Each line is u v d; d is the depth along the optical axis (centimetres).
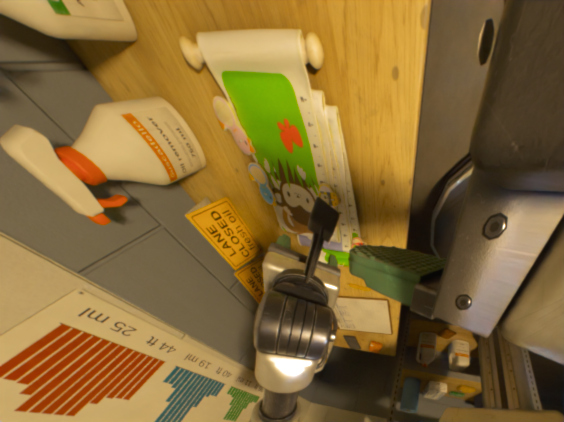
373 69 24.8
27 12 19.3
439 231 94.8
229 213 45.5
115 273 36.9
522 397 47.9
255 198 42.9
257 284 60.7
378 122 28.9
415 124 28.3
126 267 38.2
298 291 20.6
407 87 25.5
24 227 27.8
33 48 26.3
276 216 45.7
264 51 24.1
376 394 137.3
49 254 30.0
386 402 134.2
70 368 33.6
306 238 47.9
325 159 33.4
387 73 24.9
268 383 20.1
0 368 27.7
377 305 67.2
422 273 6.3
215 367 59.9
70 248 31.7
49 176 23.2
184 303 49.0
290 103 28.0
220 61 25.6
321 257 51.6
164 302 45.0
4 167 25.8
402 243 45.2
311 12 22.3
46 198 29.0
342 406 132.7
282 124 30.5
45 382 31.5
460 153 85.4
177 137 32.6
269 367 19.0
